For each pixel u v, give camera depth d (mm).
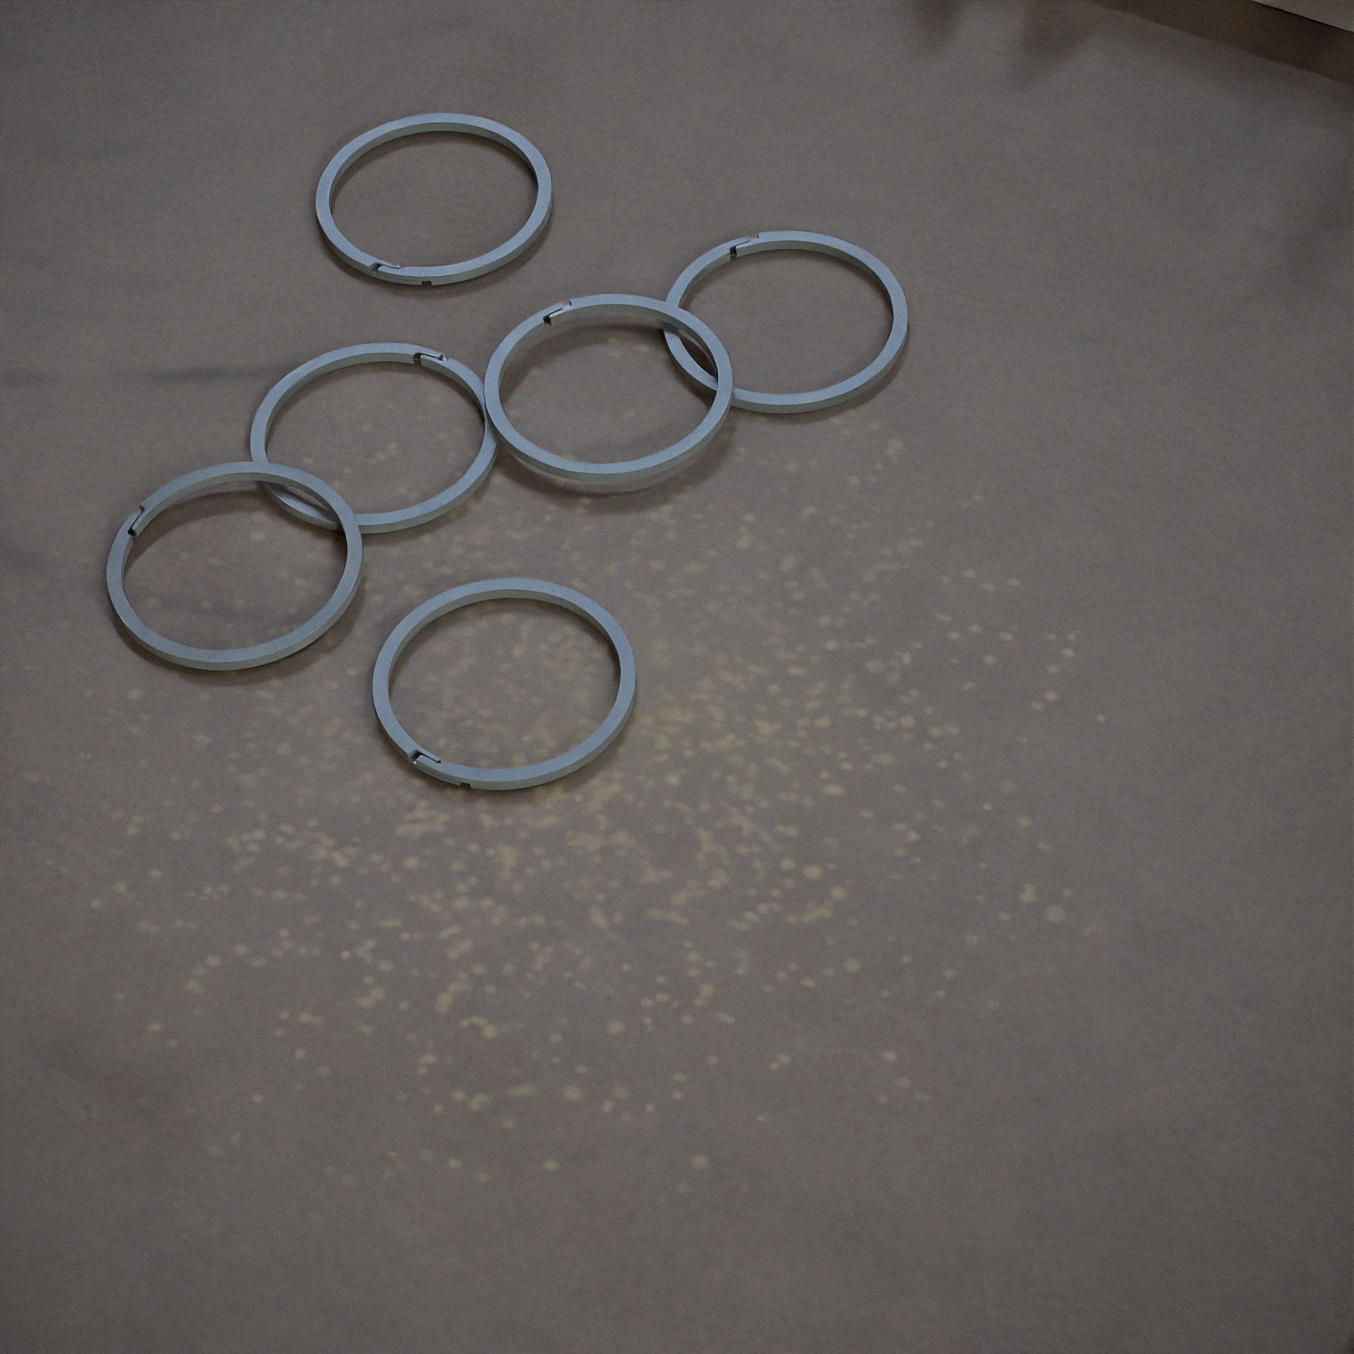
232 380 486
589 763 445
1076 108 511
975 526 465
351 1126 415
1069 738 444
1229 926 427
